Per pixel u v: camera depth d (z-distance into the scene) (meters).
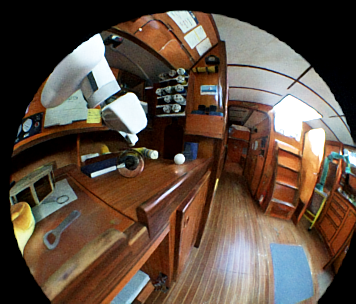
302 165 1.230
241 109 1.861
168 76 0.448
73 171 0.307
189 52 0.298
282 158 1.390
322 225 0.743
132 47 0.143
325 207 0.780
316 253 0.503
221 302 0.467
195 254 0.917
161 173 0.333
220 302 0.468
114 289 0.096
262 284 0.528
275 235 1.072
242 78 0.732
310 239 0.789
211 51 0.321
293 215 1.304
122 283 0.116
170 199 0.187
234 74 0.694
